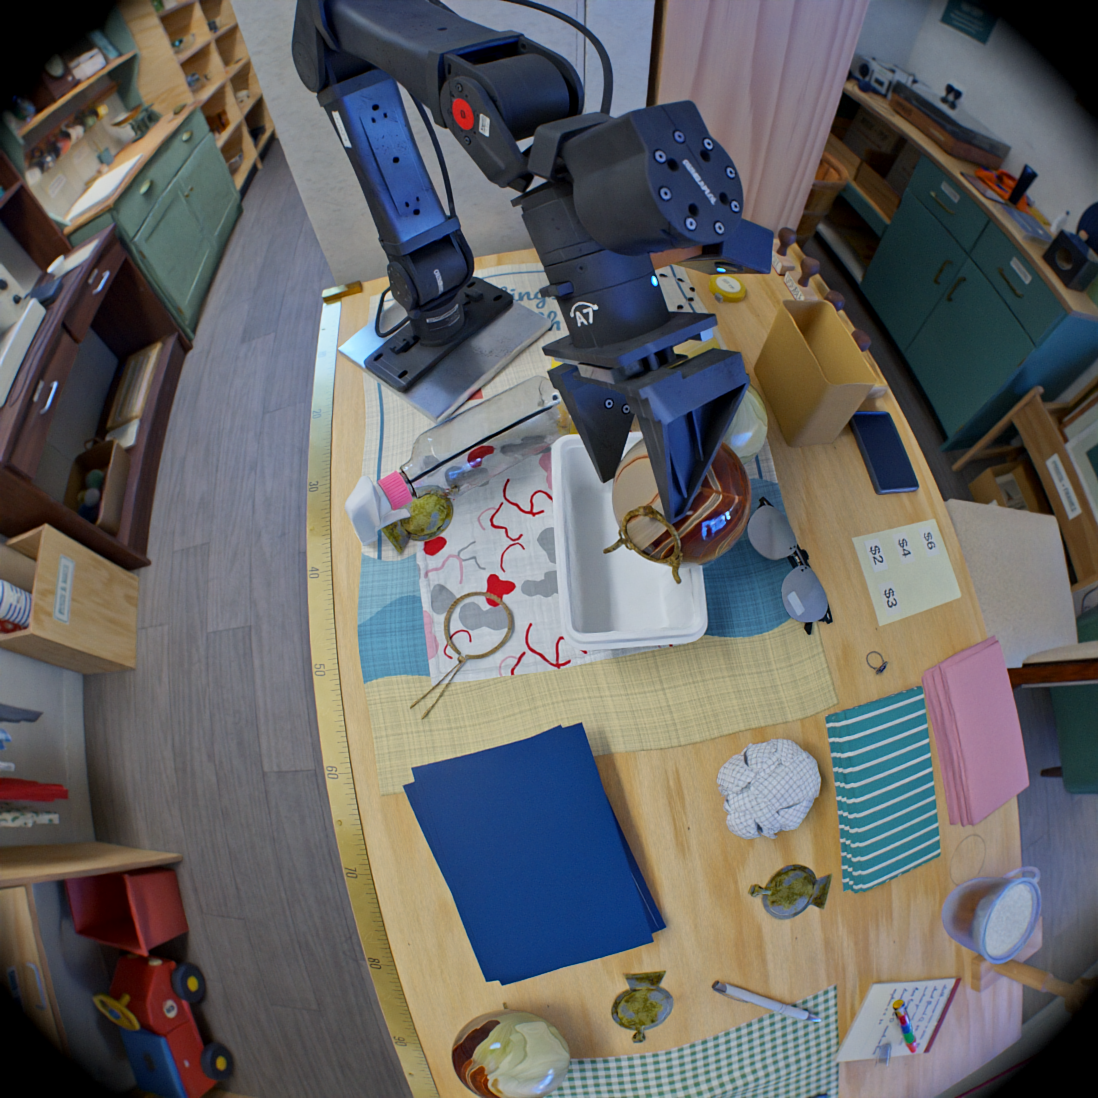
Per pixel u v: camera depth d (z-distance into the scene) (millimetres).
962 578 489
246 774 1253
